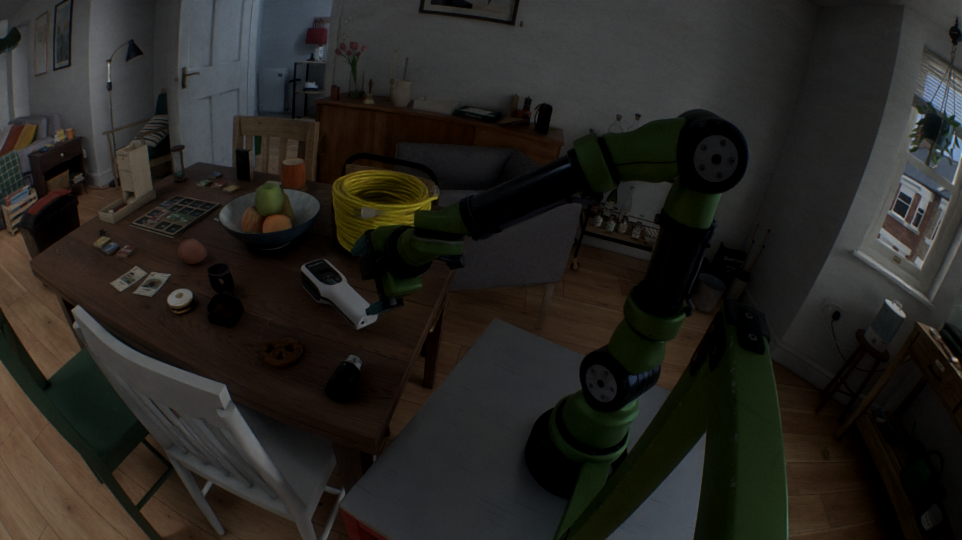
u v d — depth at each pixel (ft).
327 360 2.104
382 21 7.793
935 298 4.126
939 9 2.208
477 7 7.405
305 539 2.231
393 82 8.106
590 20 7.217
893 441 4.009
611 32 7.270
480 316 6.668
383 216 2.809
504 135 7.403
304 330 2.259
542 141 7.348
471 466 1.936
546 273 5.914
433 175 4.254
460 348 5.927
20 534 1.307
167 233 2.757
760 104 7.309
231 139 9.016
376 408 1.907
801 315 6.364
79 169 7.260
